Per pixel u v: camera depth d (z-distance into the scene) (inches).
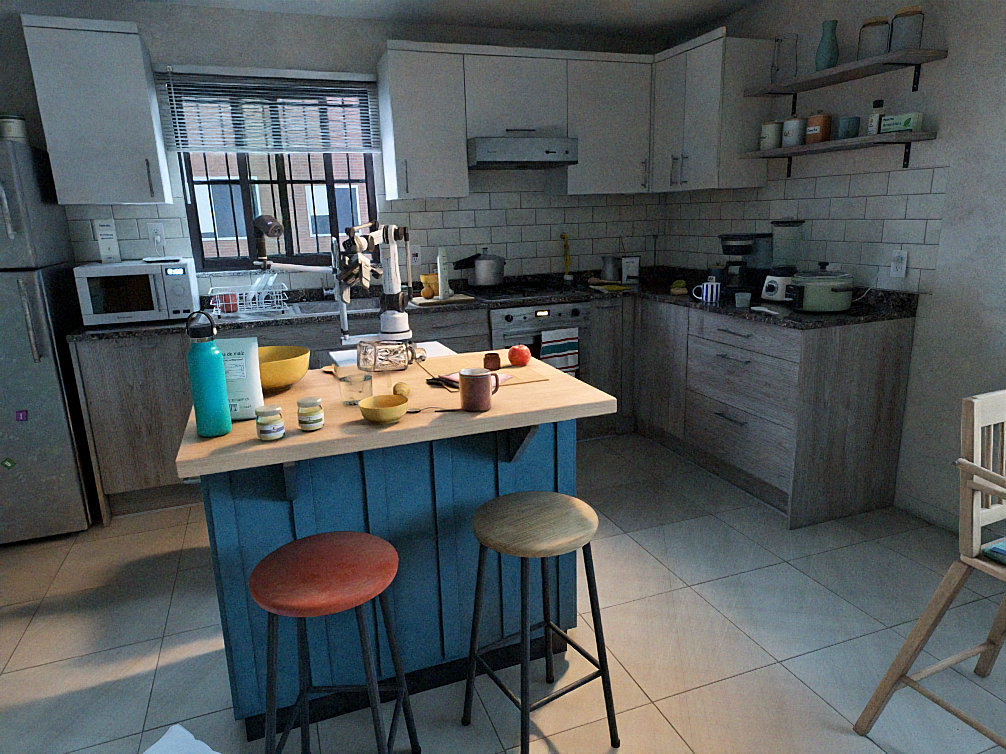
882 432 115.04
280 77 134.78
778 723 71.13
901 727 70.33
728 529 113.26
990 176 98.93
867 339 109.03
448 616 74.44
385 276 95.15
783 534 111.02
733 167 136.50
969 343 104.42
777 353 111.12
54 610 96.12
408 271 97.11
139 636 89.36
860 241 120.78
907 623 87.27
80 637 89.67
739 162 136.75
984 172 99.65
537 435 73.83
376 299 147.22
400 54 131.57
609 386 154.02
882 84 113.48
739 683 77.07
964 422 59.88
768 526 113.88
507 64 139.41
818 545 107.21
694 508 121.31
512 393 70.14
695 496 126.27
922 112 107.48
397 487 69.22
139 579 103.42
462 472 71.52
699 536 111.12
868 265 119.79
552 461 75.26
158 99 130.31
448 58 134.95
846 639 84.32
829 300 109.14
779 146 130.82
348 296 77.64
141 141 119.44
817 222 129.28
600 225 169.86
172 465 123.79
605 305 149.00
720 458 128.55
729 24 146.06
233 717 74.36
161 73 128.86
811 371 106.25
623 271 161.57
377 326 131.70
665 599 93.65
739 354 120.01
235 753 69.42
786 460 111.99
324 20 137.51
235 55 133.27
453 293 143.52
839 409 110.25
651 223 175.00
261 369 70.34
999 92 96.66
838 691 75.54
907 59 102.86
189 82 131.86
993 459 103.06
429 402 67.75
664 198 174.73
